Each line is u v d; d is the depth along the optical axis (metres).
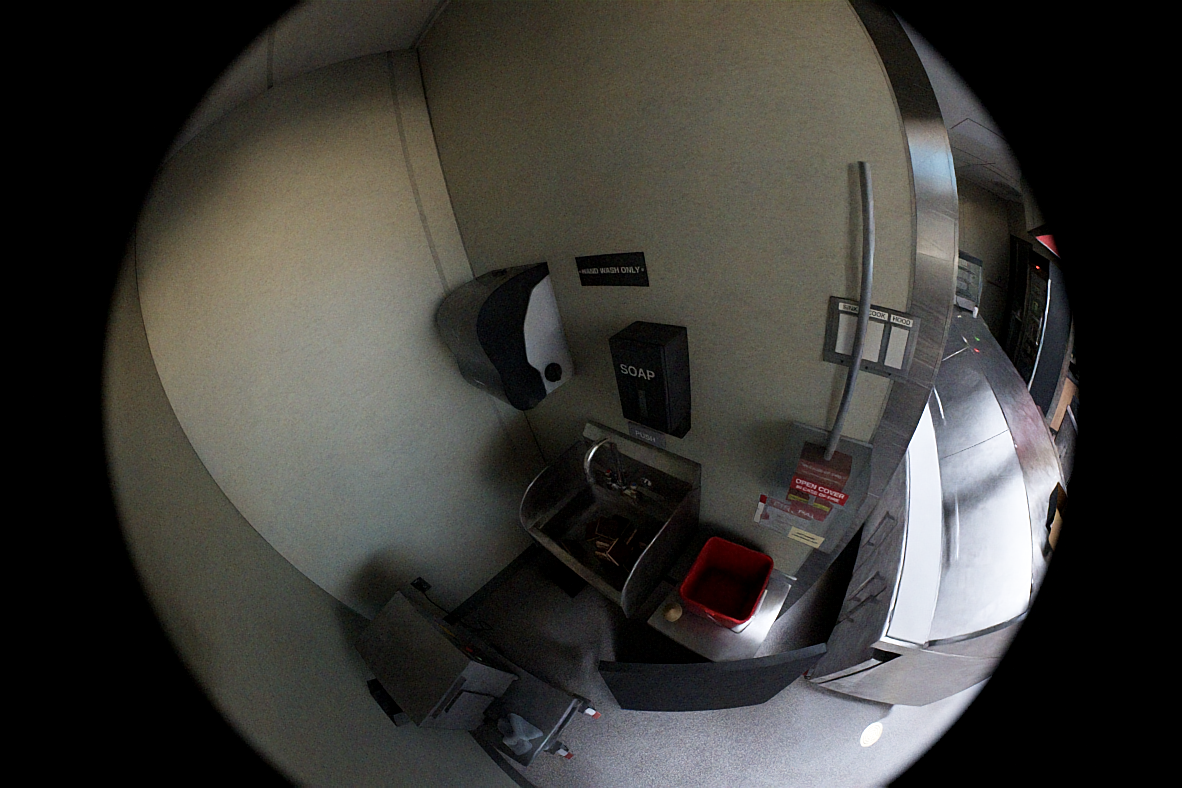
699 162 0.382
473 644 0.850
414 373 1.025
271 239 0.495
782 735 0.515
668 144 0.393
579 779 0.558
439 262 0.979
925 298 0.229
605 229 0.594
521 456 1.505
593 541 1.003
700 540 0.983
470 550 1.388
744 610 0.674
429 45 0.467
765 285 0.433
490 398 1.298
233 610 0.224
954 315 0.875
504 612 1.443
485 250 0.951
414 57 0.517
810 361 0.437
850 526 0.494
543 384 0.886
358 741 0.239
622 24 0.252
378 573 1.015
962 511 0.355
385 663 0.532
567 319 0.852
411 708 0.415
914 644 0.225
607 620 1.325
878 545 0.783
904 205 0.191
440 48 0.464
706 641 0.674
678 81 0.299
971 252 1.537
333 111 0.441
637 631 1.239
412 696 0.451
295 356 0.676
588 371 0.917
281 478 0.676
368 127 0.577
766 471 0.627
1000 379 0.396
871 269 0.260
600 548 0.897
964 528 0.313
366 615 0.964
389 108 0.591
